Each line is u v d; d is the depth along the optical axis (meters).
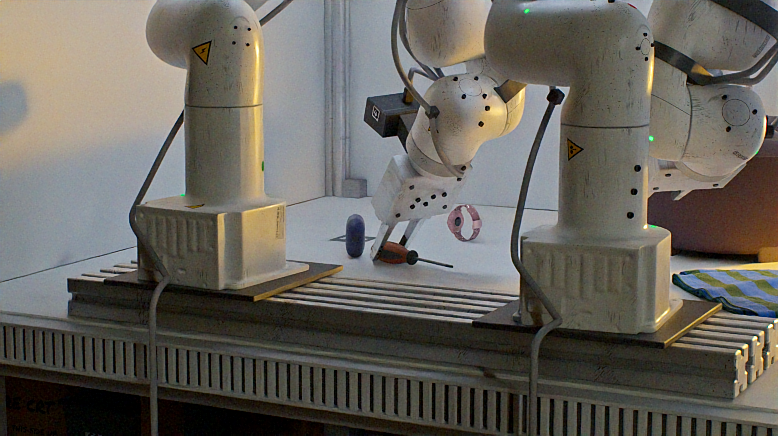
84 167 1.958
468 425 1.424
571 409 1.376
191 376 1.553
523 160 2.372
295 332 1.542
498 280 1.852
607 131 1.410
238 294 1.549
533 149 1.468
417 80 2.432
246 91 1.598
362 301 1.546
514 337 1.437
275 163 2.359
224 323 1.577
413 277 1.868
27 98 1.854
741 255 2.010
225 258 1.571
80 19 1.930
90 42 1.950
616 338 1.378
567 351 1.417
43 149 1.886
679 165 1.628
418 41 1.736
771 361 1.471
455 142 1.760
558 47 1.426
